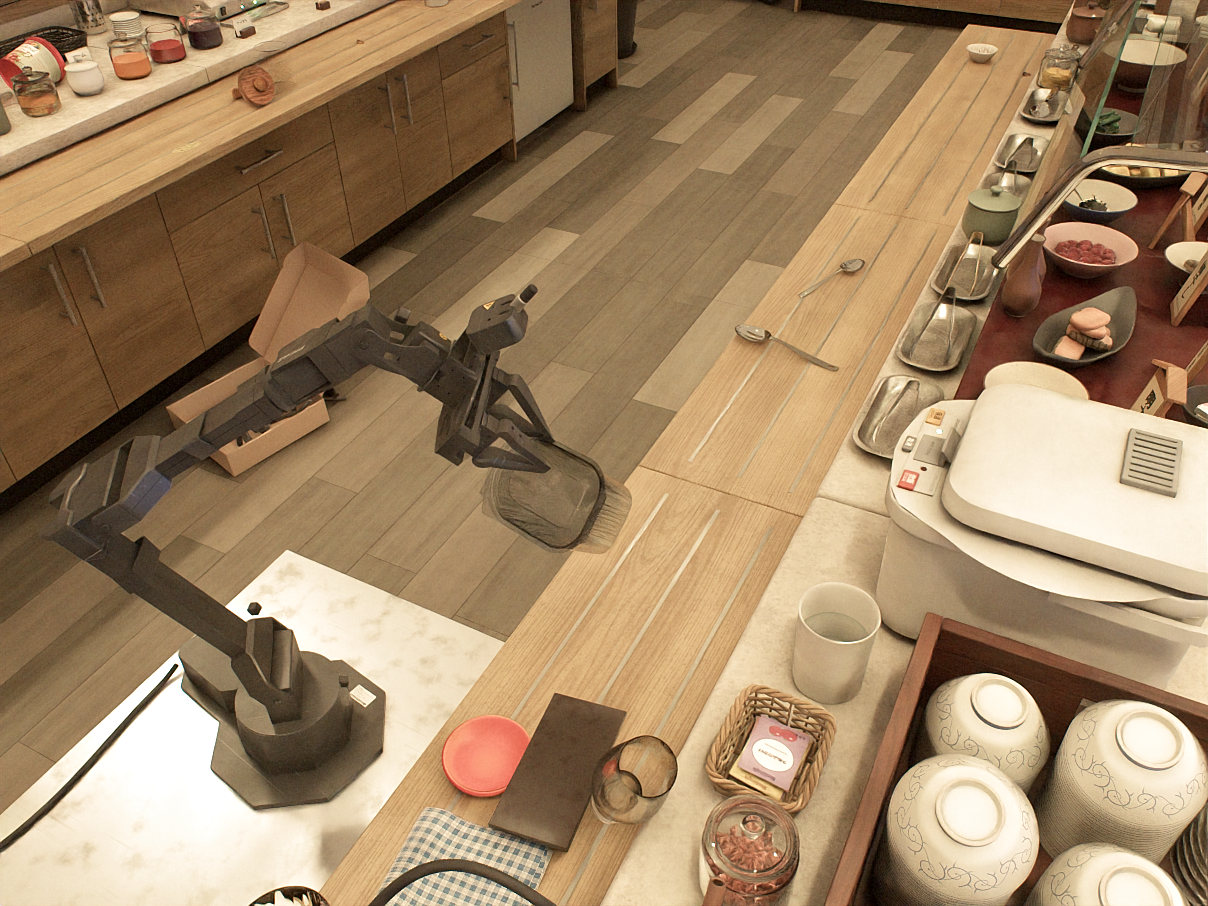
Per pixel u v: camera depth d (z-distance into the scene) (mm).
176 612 1055
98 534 942
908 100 4640
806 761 1050
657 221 3755
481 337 885
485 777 1096
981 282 1800
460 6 3190
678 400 2888
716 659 1225
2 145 2261
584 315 3255
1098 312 1472
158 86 2536
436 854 1023
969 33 3034
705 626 1265
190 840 1139
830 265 1964
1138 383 1433
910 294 1874
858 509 1353
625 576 1334
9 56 2447
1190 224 1702
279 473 2675
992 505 993
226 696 1240
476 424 916
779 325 1801
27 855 1129
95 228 2508
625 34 5105
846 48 5219
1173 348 1499
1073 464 1011
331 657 1338
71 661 2198
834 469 1417
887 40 5304
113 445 2782
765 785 1007
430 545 2452
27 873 1113
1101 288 1636
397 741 1235
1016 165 2101
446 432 915
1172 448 1021
